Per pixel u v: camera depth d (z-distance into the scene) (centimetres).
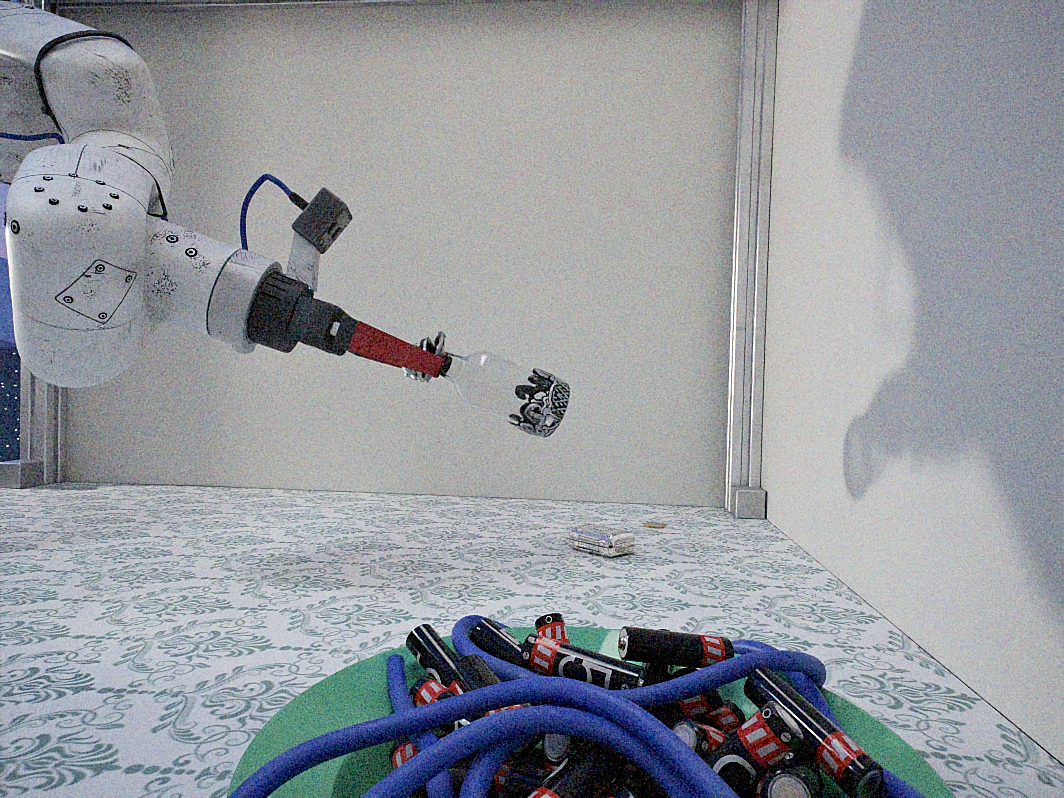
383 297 100.8
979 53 39.7
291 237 102.2
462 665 27.9
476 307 99.3
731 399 92.0
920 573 44.8
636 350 96.9
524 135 98.0
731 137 94.8
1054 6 33.2
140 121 63.7
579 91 97.0
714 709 26.2
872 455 53.2
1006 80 36.8
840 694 37.3
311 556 63.7
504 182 98.5
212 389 104.1
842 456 60.0
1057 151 32.4
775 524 83.1
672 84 95.6
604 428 97.6
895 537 48.7
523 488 99.1
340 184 101.2
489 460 99.5
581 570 60.9
